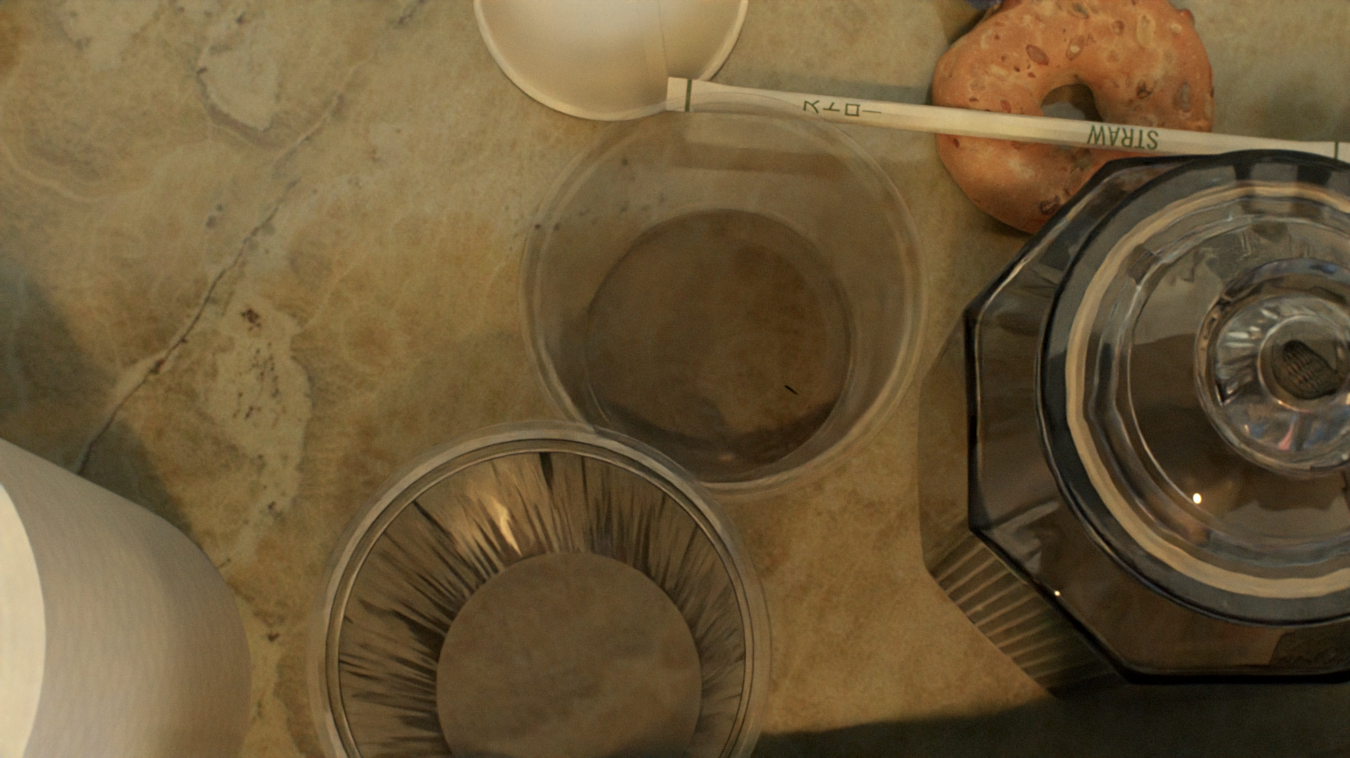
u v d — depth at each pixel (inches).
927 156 29.14
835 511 28.38
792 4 29.47
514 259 28.91
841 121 27.85
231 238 28.95
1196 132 27.93
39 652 19.07
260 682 28.02
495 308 28.80
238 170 29.10
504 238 28.95
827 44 29.38
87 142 29.16
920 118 27.78
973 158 28.13
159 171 29.09
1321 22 29.44
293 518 28.36
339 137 29.17
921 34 29.41
